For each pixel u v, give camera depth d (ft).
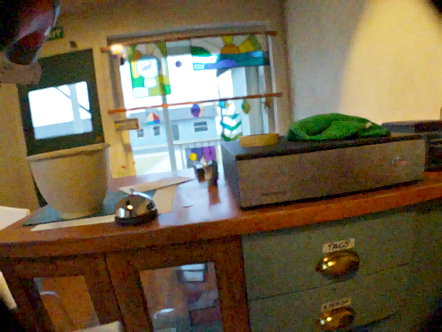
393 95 3.403
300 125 1.683
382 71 3.550
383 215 1.481
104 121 7.262
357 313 1.594
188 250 1.382
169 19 7.021
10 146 6.851
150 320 1.448
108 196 2.086
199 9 7.060
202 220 1.333
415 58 2.853
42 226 1.449
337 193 1.452
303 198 1.400
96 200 1.603
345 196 1.461
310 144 1.464
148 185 2.374
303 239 1.444
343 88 4.736
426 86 2.765
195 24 7.081
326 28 4.965
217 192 1.884
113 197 2.032
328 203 1.379
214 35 7.044
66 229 1.373
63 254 1.253
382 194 1.404
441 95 2.554
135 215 1.348
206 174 2.119
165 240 1.296
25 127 7.049
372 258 1.526
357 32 3.971
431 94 2.708
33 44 1.318
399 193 1.403
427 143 1.723
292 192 1.385
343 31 4.379
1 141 6.444
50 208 1.847
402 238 1.529
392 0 2.981
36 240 1.229
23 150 7.110
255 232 1.405
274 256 1.443
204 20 7.087
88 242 1.255
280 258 1.449
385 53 3.405
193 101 7.289
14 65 1.378
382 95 3.647
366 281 1.553
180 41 7.024
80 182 1.463
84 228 1.371
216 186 2.083
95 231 1.312
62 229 1.377
